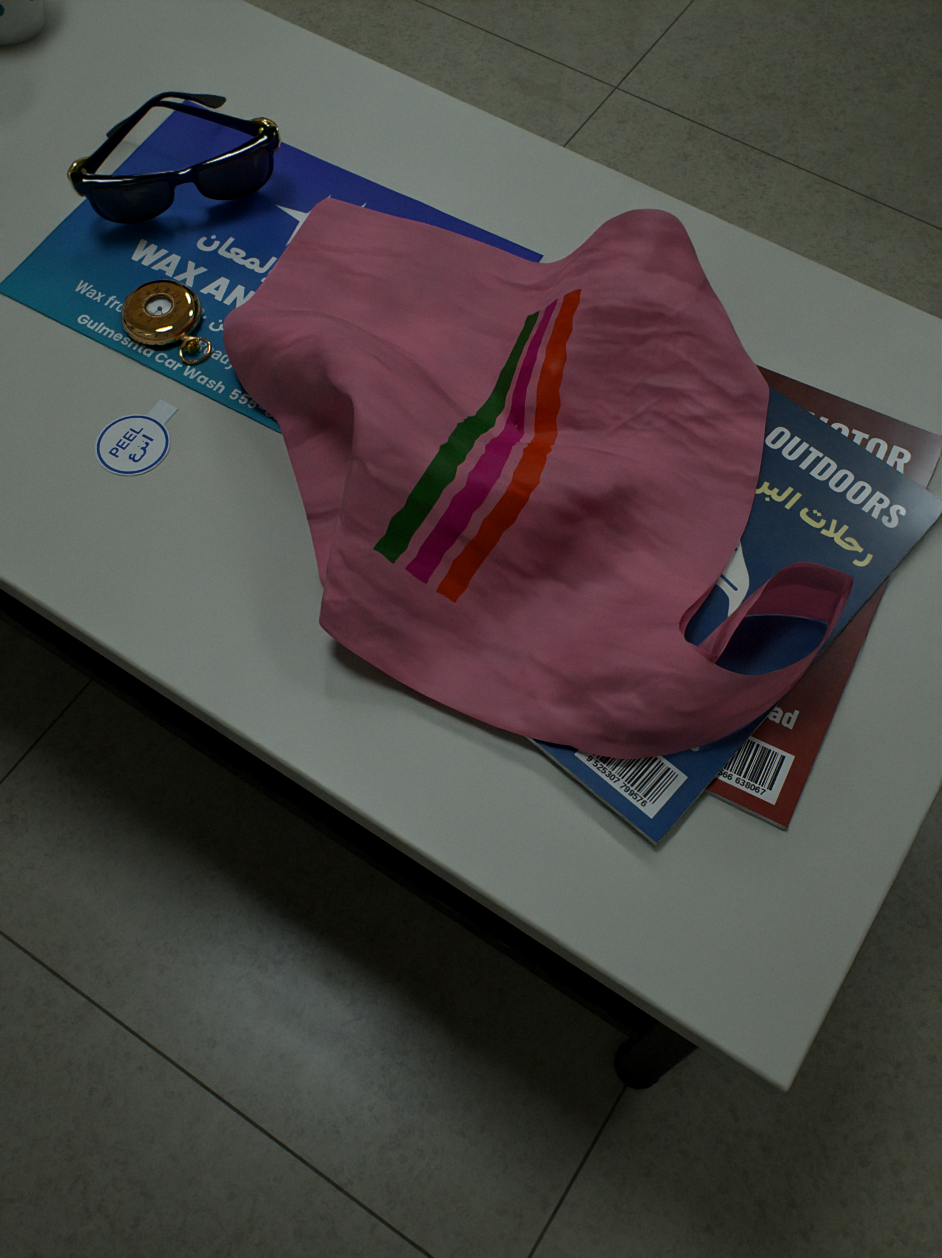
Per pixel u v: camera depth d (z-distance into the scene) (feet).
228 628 2.163
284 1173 3.003
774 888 1.946
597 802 2.013
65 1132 3.046
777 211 4.527
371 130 2.756
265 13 2.945
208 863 3.367
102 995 3.201
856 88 4.841
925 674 2.123
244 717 2.083
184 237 2.601
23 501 2.288
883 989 3.211
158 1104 3.076
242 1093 3.089
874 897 1.940
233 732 2.080
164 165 2.702
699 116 4.765
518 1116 3.064
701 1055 3.133
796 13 5.055
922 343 2.469
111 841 3.396
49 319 2.496
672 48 4.952
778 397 2.364
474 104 4.795
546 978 2.762
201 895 3.325
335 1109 3.071
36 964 3.238
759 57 4.927
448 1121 3.059
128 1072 3.112
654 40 4.974
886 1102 3.081
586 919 1.923
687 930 1.915
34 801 3.450
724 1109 3.073
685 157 4.659
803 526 2.226
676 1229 2.946
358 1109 3.072
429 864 1.997
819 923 1.920
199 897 3.323
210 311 2.504
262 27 2.921
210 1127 3.051
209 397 2.402
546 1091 3.092
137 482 2.309
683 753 2.019
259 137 2.504
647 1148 3.030
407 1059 3.128
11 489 2.301
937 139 4.707
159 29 2.917
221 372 2.431
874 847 1.978
